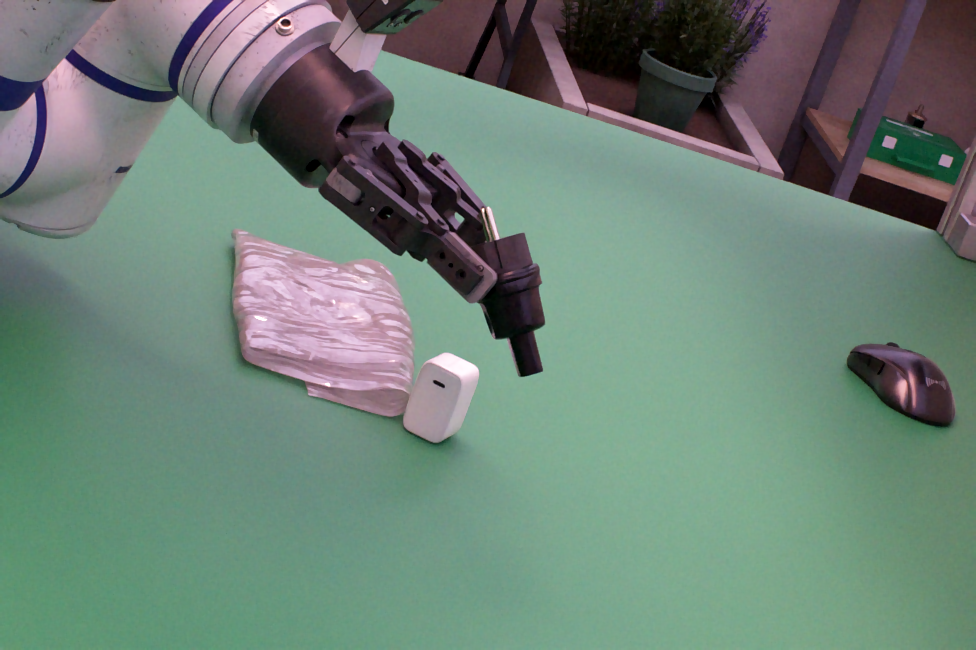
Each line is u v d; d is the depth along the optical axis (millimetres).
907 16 5955
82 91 1546
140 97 1557
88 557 1316
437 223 1466
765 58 6589
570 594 1483
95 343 1588
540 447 1687
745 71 6597
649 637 1465
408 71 2509
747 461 1799
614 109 6037
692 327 2049
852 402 2011
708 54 5923
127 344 1605
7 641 1205
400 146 1517
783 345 2089
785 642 1525
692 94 5939
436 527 1507
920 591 1679
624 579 1531
